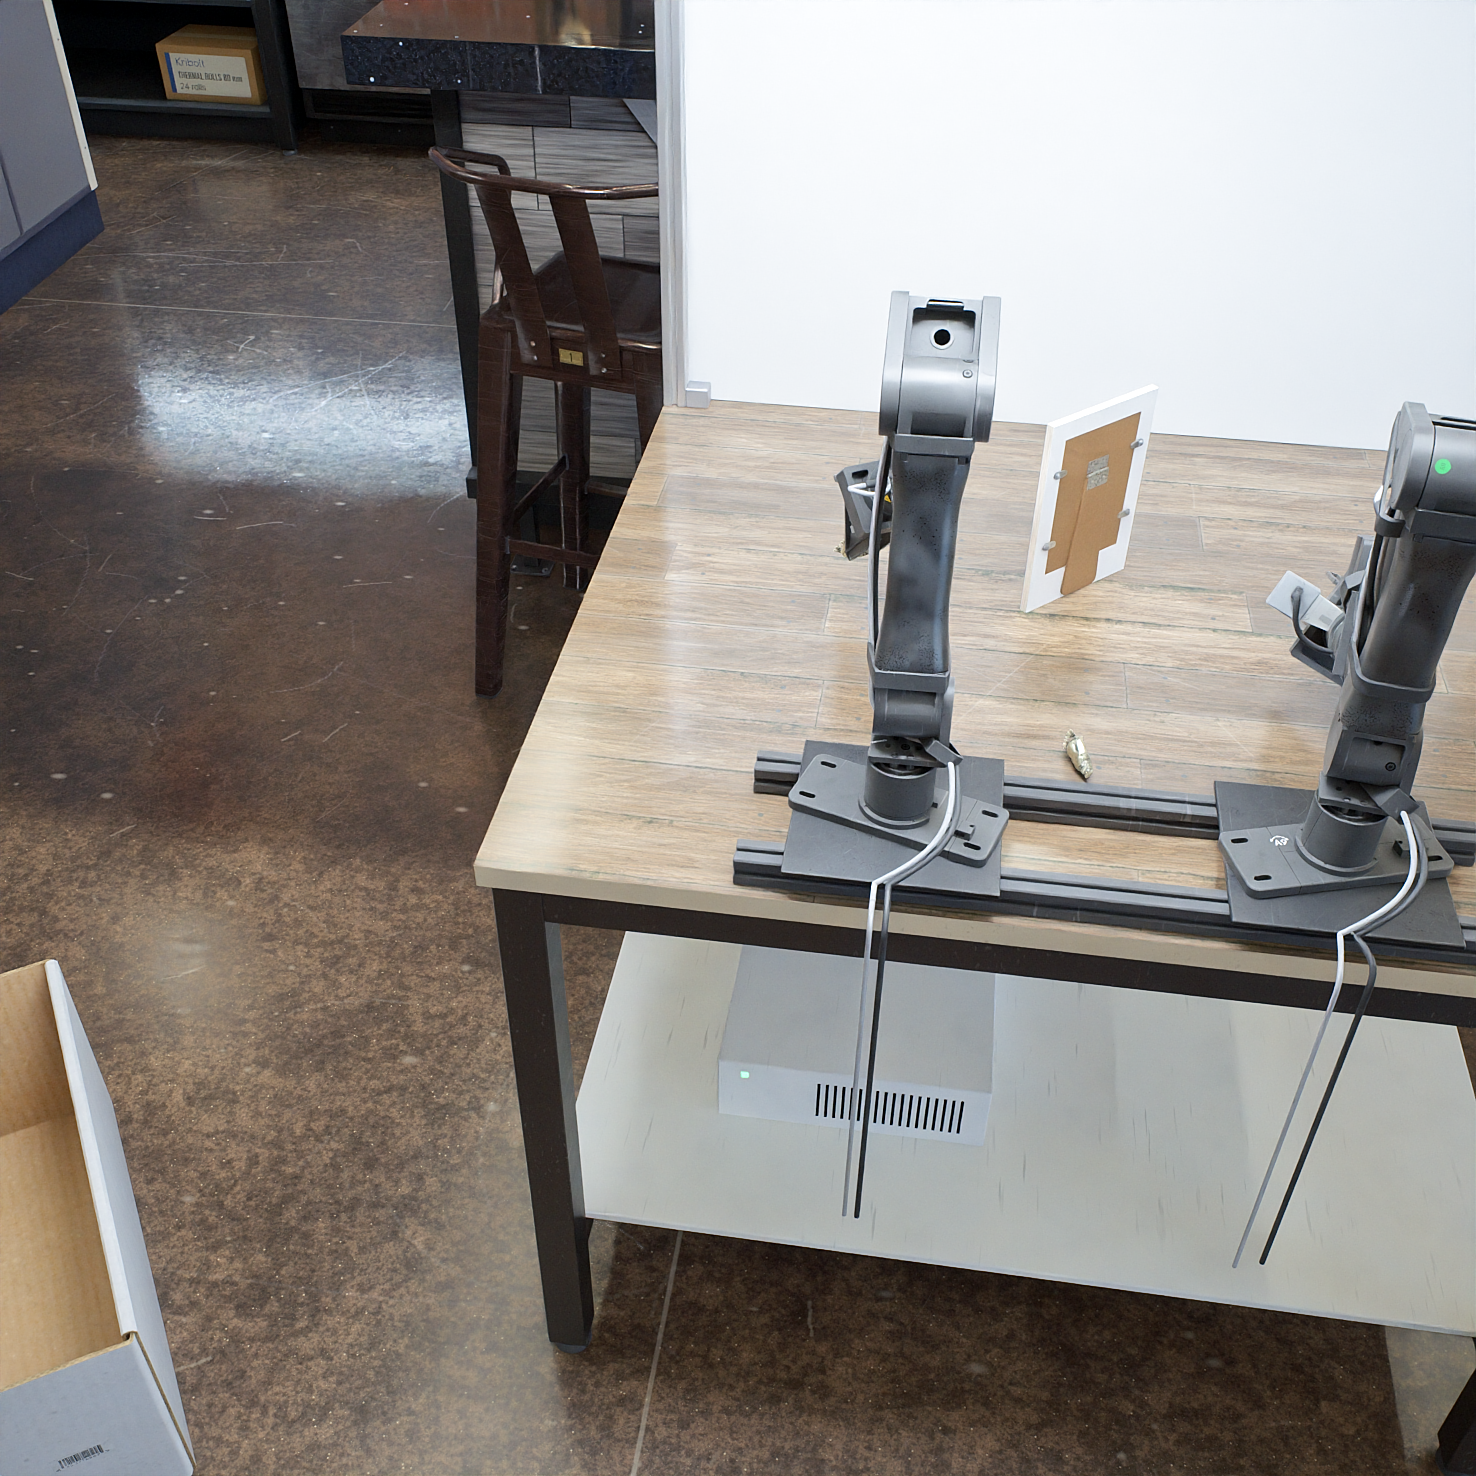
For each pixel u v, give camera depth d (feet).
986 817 4.573
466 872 8.568
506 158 9.717
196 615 10.470
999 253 6.358
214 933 8.195
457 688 9.864
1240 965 4.413
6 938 8.155
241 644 10.215
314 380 13.191
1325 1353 6.406
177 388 13.056
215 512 11.507
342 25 16.684
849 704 5.241
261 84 17.596
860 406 6.876
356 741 9.444
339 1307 6.531
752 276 6.575
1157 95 5.892
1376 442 6.626
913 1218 5.984
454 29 8.722
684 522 6.143
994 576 5.859
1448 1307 5.710
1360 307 6.279
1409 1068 6.570
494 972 7.998
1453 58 5.665
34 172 14.433
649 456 6.554
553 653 10.165
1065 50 5.841
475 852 8.693
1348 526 6.160
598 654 5.451
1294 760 5.030
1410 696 4.050
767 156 6.251
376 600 10.626
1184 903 4.378
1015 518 6.187
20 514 11.463
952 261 6.408
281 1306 6.533
